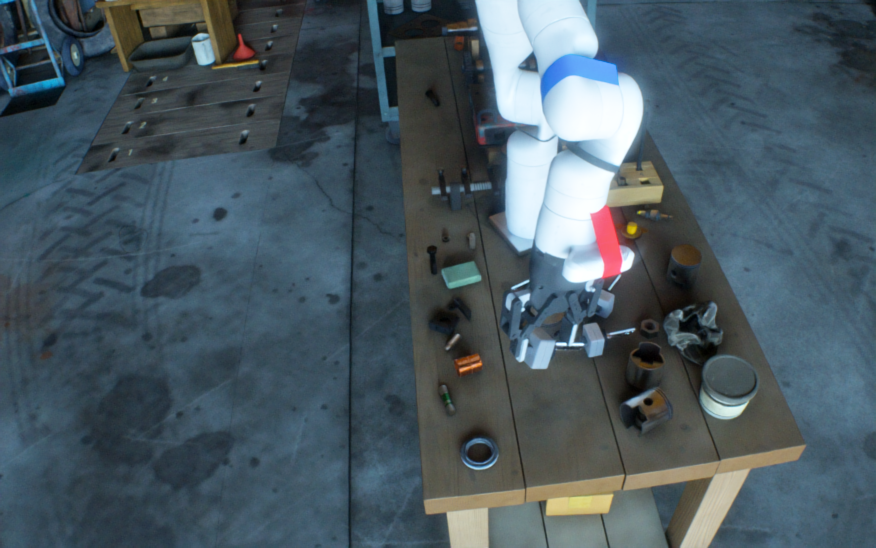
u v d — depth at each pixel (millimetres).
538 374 1142
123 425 2063
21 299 2507
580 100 676
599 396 1102
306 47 3902
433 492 996
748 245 2504
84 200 2956
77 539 1775
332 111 3346
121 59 3831
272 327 2339
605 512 1477
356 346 2260
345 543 1765
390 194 2834
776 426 1033
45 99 3733
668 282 1277
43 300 2496
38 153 3299
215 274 2547
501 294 1279
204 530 1800
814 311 2247
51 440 2024
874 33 3840
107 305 2457
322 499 1863
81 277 2579
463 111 1748
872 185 2735
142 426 2059
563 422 1071
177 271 2571
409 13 3024
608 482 1006
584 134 697
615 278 1292
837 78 3415
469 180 1535
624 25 3910
